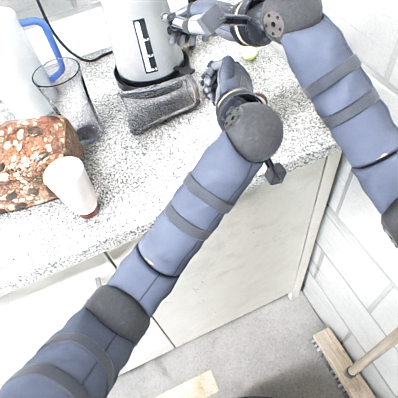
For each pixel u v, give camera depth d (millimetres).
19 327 707
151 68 744
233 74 509
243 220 756
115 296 455
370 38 558
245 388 1215
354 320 1037
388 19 512
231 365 1263
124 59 740
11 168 554
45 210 628
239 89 472
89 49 917
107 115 765
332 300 1134
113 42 728
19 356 800
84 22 864
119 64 764
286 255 1007
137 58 727
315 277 1198
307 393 1184
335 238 942
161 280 446
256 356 1271
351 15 576
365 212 762
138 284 449
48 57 890
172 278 461
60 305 709
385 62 549
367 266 844
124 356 408
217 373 1253
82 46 904
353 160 446
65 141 583
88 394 332
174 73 780
